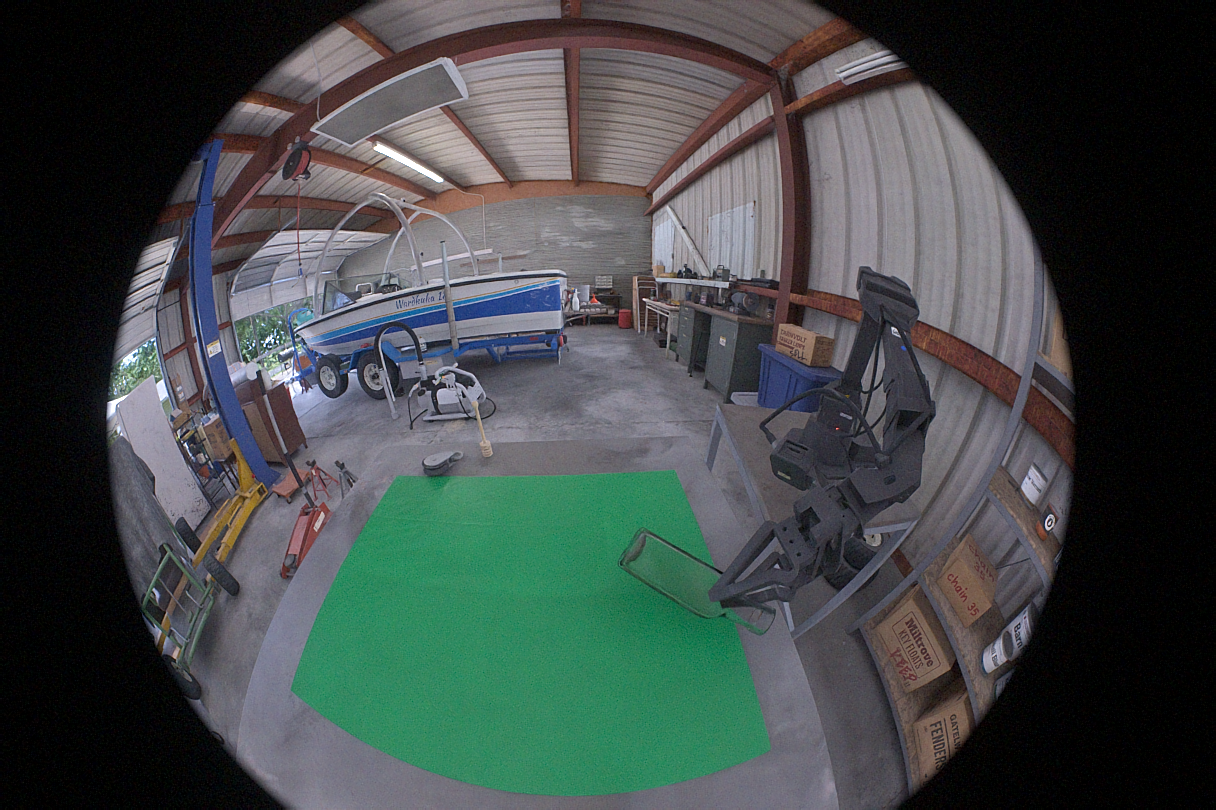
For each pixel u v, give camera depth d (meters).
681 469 0.454
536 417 2.407
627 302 6.623
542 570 0.297
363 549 0.290
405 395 3.039
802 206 1.285
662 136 2.520
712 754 0.108
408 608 0.232
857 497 0.159
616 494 0.407
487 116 1.919
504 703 0.160
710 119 1.712
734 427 0.632
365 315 2.487
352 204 3.098
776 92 0.645
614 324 6.584
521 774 0.100
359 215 3.786
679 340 3.590
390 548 0.301
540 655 0.208
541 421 2.343
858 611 0.713
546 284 2.619
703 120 1.847
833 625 0.712
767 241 1.933
